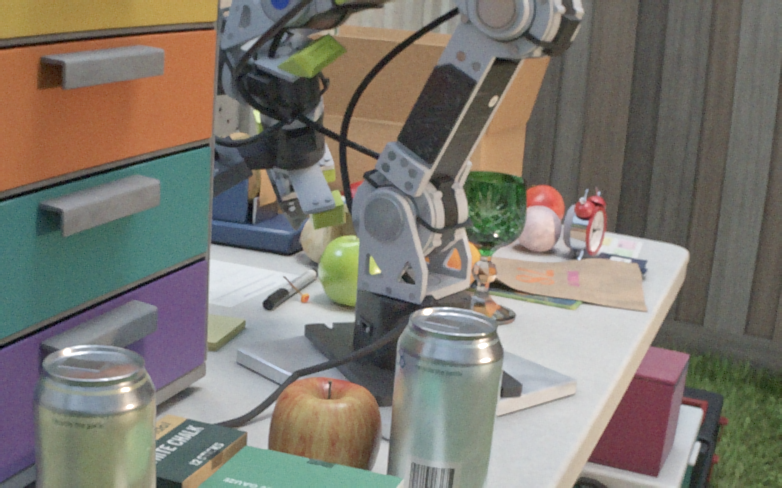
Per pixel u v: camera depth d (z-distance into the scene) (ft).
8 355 2.221
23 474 2.357
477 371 2.249
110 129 2.372
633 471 5.968
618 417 5.913
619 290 4.198
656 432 5.841
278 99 3.115
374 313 3.043
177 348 2.856
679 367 5.926
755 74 9.432
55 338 2.344
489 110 2.873
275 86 3.068
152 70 2.353
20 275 2.201
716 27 9.475
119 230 2.496
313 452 2.414
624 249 4.885
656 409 5.802
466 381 2.250
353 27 5.345
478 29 2.669
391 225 2.938
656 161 10.106
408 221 2.910
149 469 2.018
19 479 2.346
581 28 10.013
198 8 2.578
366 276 3.037
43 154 2.179
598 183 10.412
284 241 4.370
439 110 2.791
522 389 3.048
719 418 8.109
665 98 9.869
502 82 2.811
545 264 4.493
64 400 1.905
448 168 2.940
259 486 2.077
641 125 10.092
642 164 10.213
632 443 5.922
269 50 3.042
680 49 9.652
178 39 2.532
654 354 6.103
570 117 10.353
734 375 10.228
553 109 10.354
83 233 2.371
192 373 2.964
